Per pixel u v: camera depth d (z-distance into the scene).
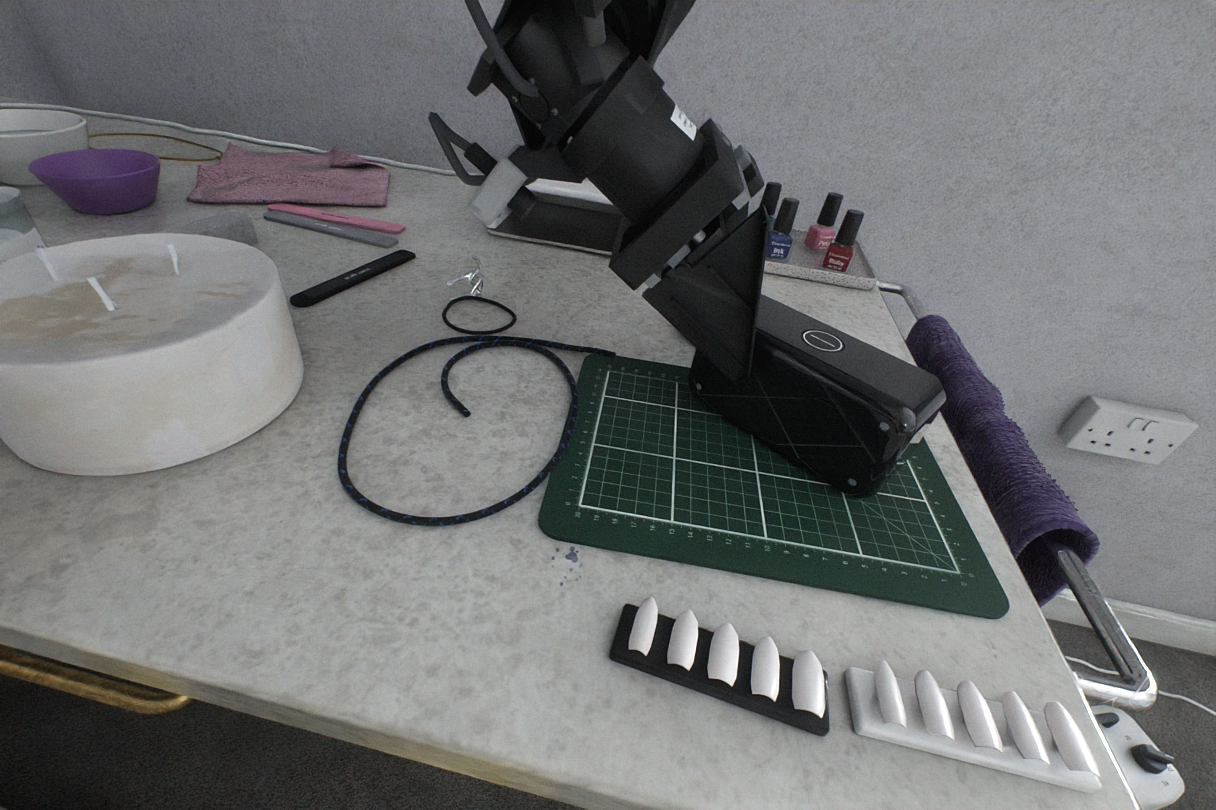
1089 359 0.829
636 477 0.307
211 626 0.221
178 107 0.880
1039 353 0.839
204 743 0.836
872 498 0.313
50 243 0.461
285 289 0.440
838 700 0.223
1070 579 0.304
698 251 0.269
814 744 0.208
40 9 0.830
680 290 0.287
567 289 0.490
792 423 0.313
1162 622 1.101
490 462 0.310
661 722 0.209
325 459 0.299
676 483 0.306
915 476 0.332
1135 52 0.612
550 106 0.251
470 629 0.231
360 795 0.804
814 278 0.555
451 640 0.226
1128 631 1.139
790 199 0.549
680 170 0.262
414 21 0.738
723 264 0.275
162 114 0.893
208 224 0.463
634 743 0.202
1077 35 0.613
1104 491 0.964
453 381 0.366
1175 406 0.846
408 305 0.439
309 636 0.222
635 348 0.422
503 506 0.281
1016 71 0.643
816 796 0.195
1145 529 0.995
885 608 0.260
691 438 0.339
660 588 0.256
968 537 0.296
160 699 0.265
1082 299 0.780
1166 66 0.614
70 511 0.257
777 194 0.590
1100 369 0.835
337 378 0.356
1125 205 0.701
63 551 0.240
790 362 0.299
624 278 0.275
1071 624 1.158
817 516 0.297
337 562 0.249
